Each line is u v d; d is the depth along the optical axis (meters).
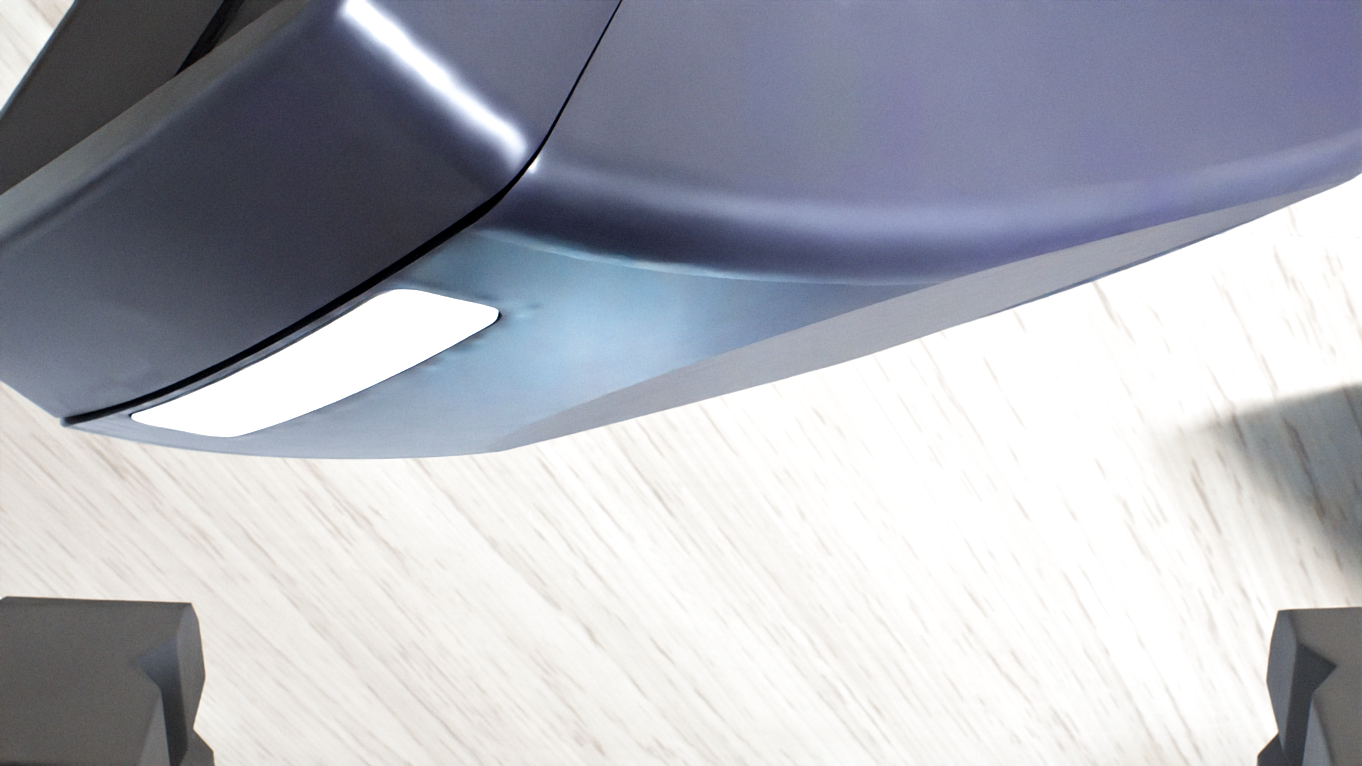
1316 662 0.146
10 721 0.141
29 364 0.242
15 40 0.504
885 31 0.219
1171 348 0.486
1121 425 0.512
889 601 0.600
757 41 0.212
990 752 0.654
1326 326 0.467
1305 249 0.451
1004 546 0.565
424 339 0.218
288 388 0.229
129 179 0.209
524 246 0.204
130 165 0.208
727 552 0.601
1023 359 0.502
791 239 0.212
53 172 0.222
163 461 0.643
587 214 0.203
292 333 0.217
